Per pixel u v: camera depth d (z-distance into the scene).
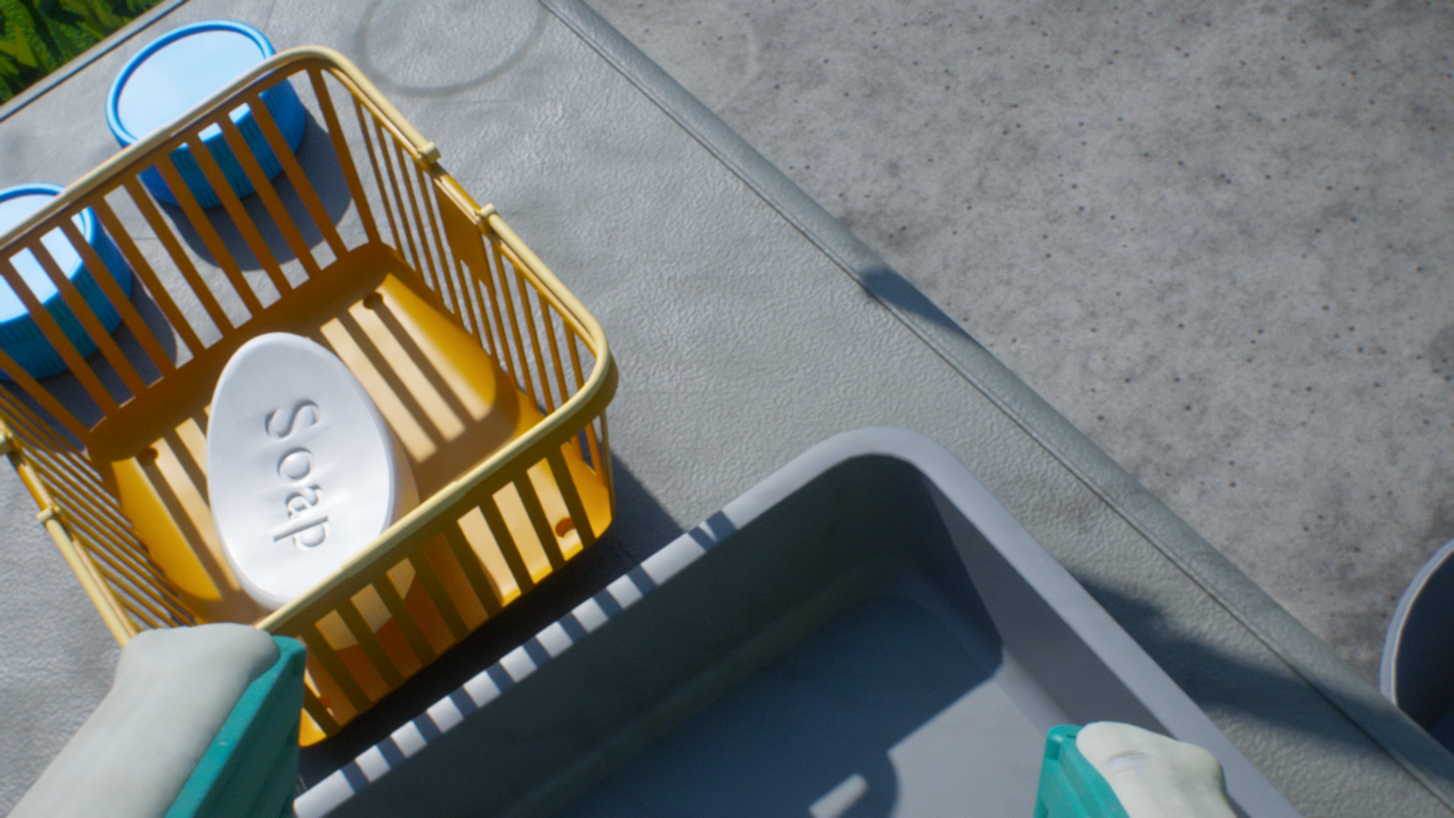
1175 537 0.552
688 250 0.642
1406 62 1.598
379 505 0.557
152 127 0.683
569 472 0.537
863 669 0.544
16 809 0.127
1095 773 0.154
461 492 0.503
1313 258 1.511
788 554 0.541
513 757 0.528
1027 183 1.606
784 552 0.540
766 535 0.532
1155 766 0.154
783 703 0.543
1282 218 1.537
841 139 1.671
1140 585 0.545
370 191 0.685
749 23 1.767
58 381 0.665
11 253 0.588
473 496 0.508
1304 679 0.520
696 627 0.538
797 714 0.541
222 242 0.625
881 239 1.603
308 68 0.607
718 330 0.622
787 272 0.629
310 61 0.605
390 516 0.554
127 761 0.132
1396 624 1.082
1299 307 1.489
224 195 0.617
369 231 0.648
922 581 0.553
